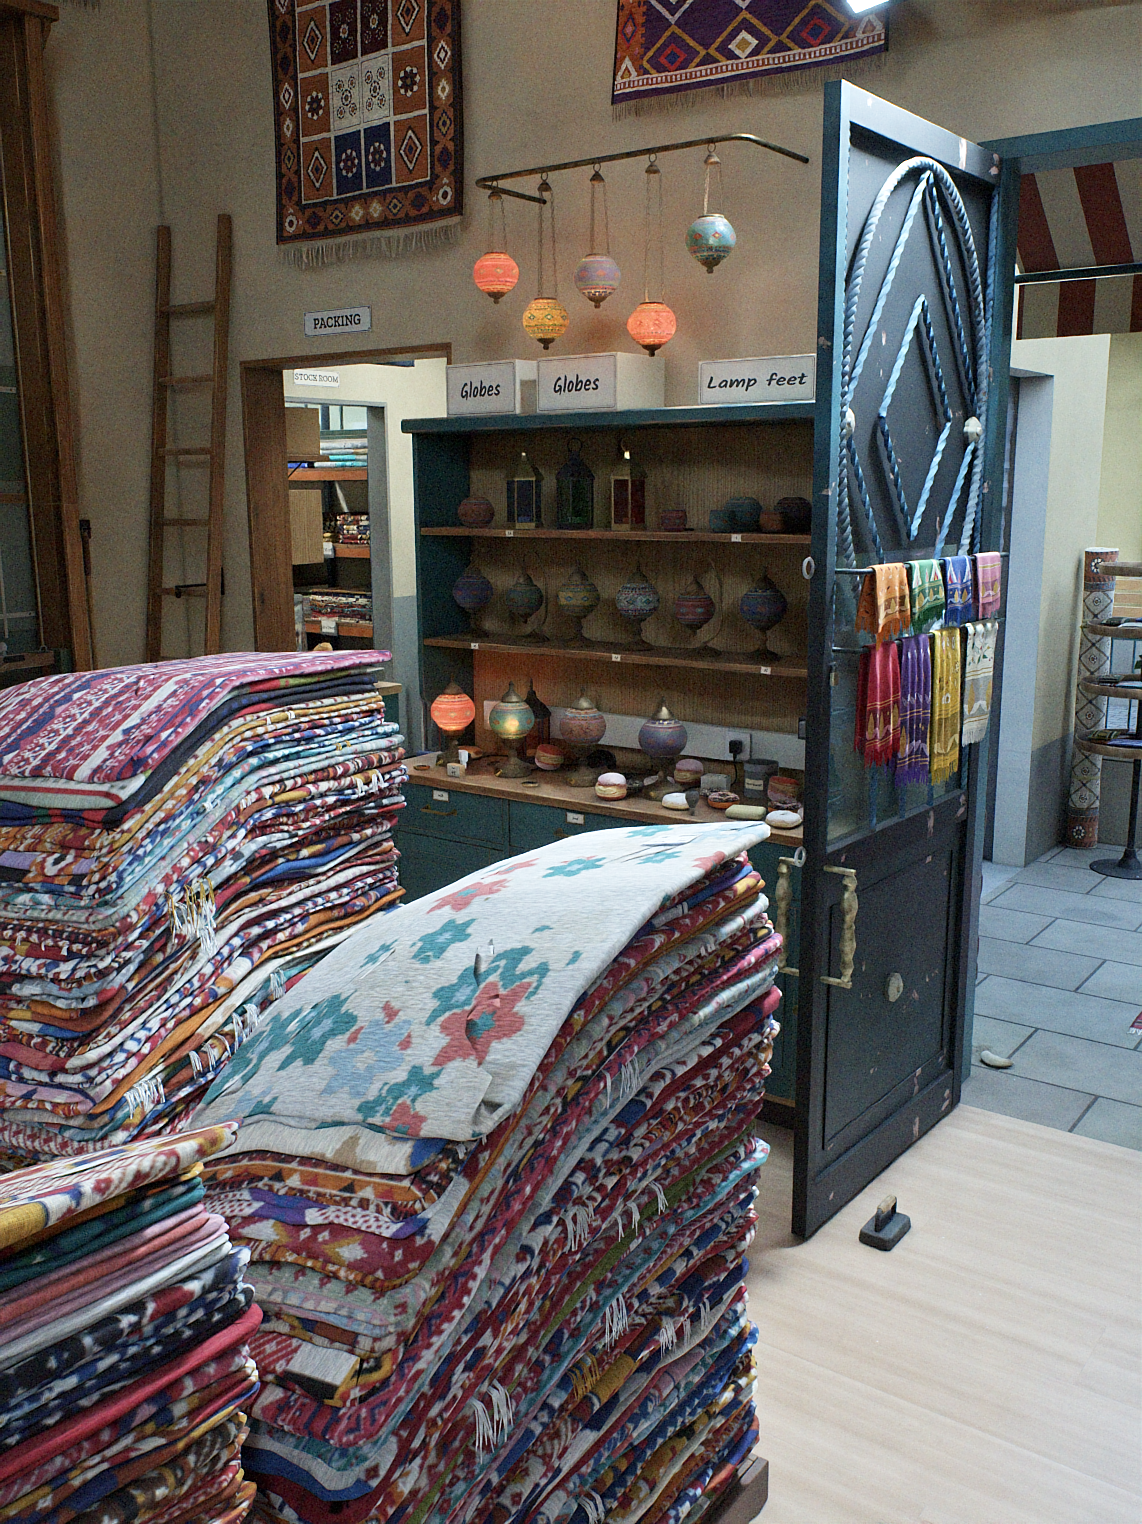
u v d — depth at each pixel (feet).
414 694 27.353
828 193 9.027
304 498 18.317
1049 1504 7.821
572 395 13.092
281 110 15.643
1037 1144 12.056
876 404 9.975
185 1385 4.256
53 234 15.394
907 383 10.335
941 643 10.619
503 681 15.259
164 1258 4.183
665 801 12.537
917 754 10.435
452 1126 5.197
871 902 10.861
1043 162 11.336
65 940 6.445
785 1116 12.367
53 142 16.091
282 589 17.886
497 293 12.961
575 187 13.694
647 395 13.147
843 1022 10.716
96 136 16.532
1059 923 18.051
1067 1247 10.437
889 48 11.623
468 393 13.851
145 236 17.238
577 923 5.851
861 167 9.378
